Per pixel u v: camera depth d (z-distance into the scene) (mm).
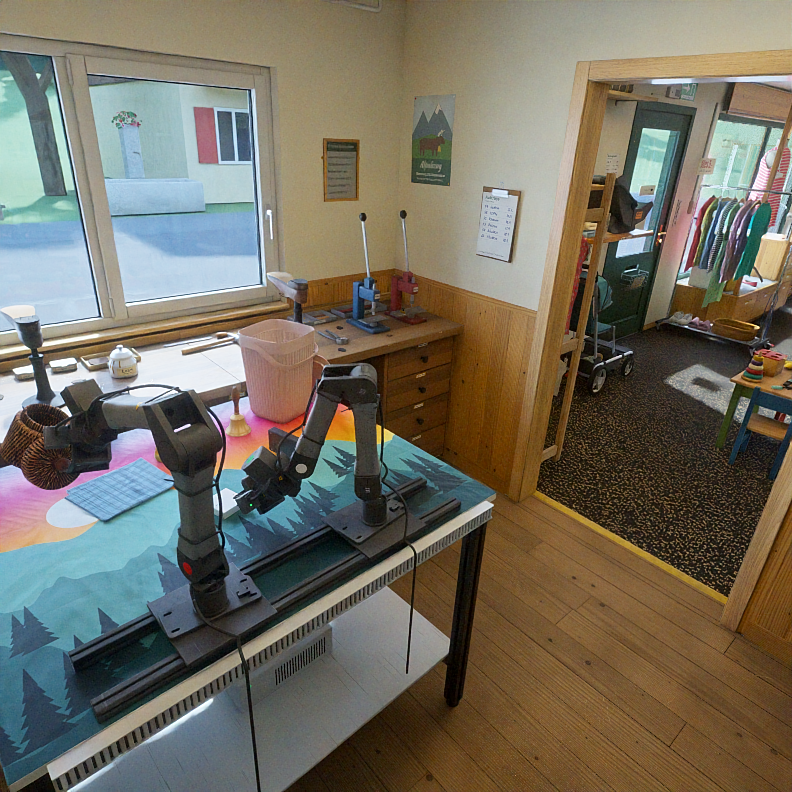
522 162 2513
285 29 2436
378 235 3177
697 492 3239
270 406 1852
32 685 981
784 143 5165
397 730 1862
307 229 2857
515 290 2721
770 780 1773
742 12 1778
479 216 2772
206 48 2256
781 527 2081
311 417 1226
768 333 6158
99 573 1230
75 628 1095
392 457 1728
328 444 1781
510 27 2391
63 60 2011
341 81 2696
